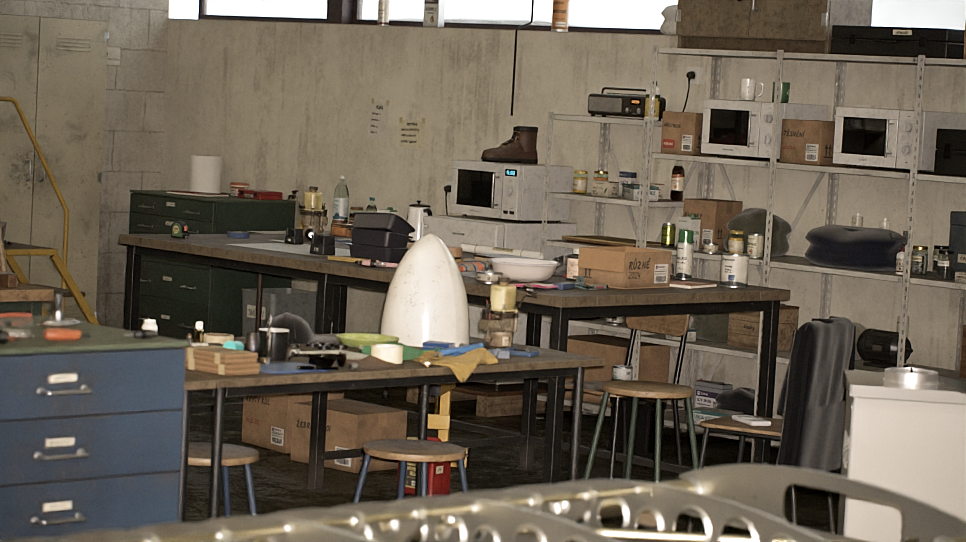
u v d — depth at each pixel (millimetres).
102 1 14966
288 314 7996
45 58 14179
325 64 14260
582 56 12794
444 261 8139
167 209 14309
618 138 12620
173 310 14280
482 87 13330
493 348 8149
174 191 14484
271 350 7436
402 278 8132
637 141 12527
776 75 11235
